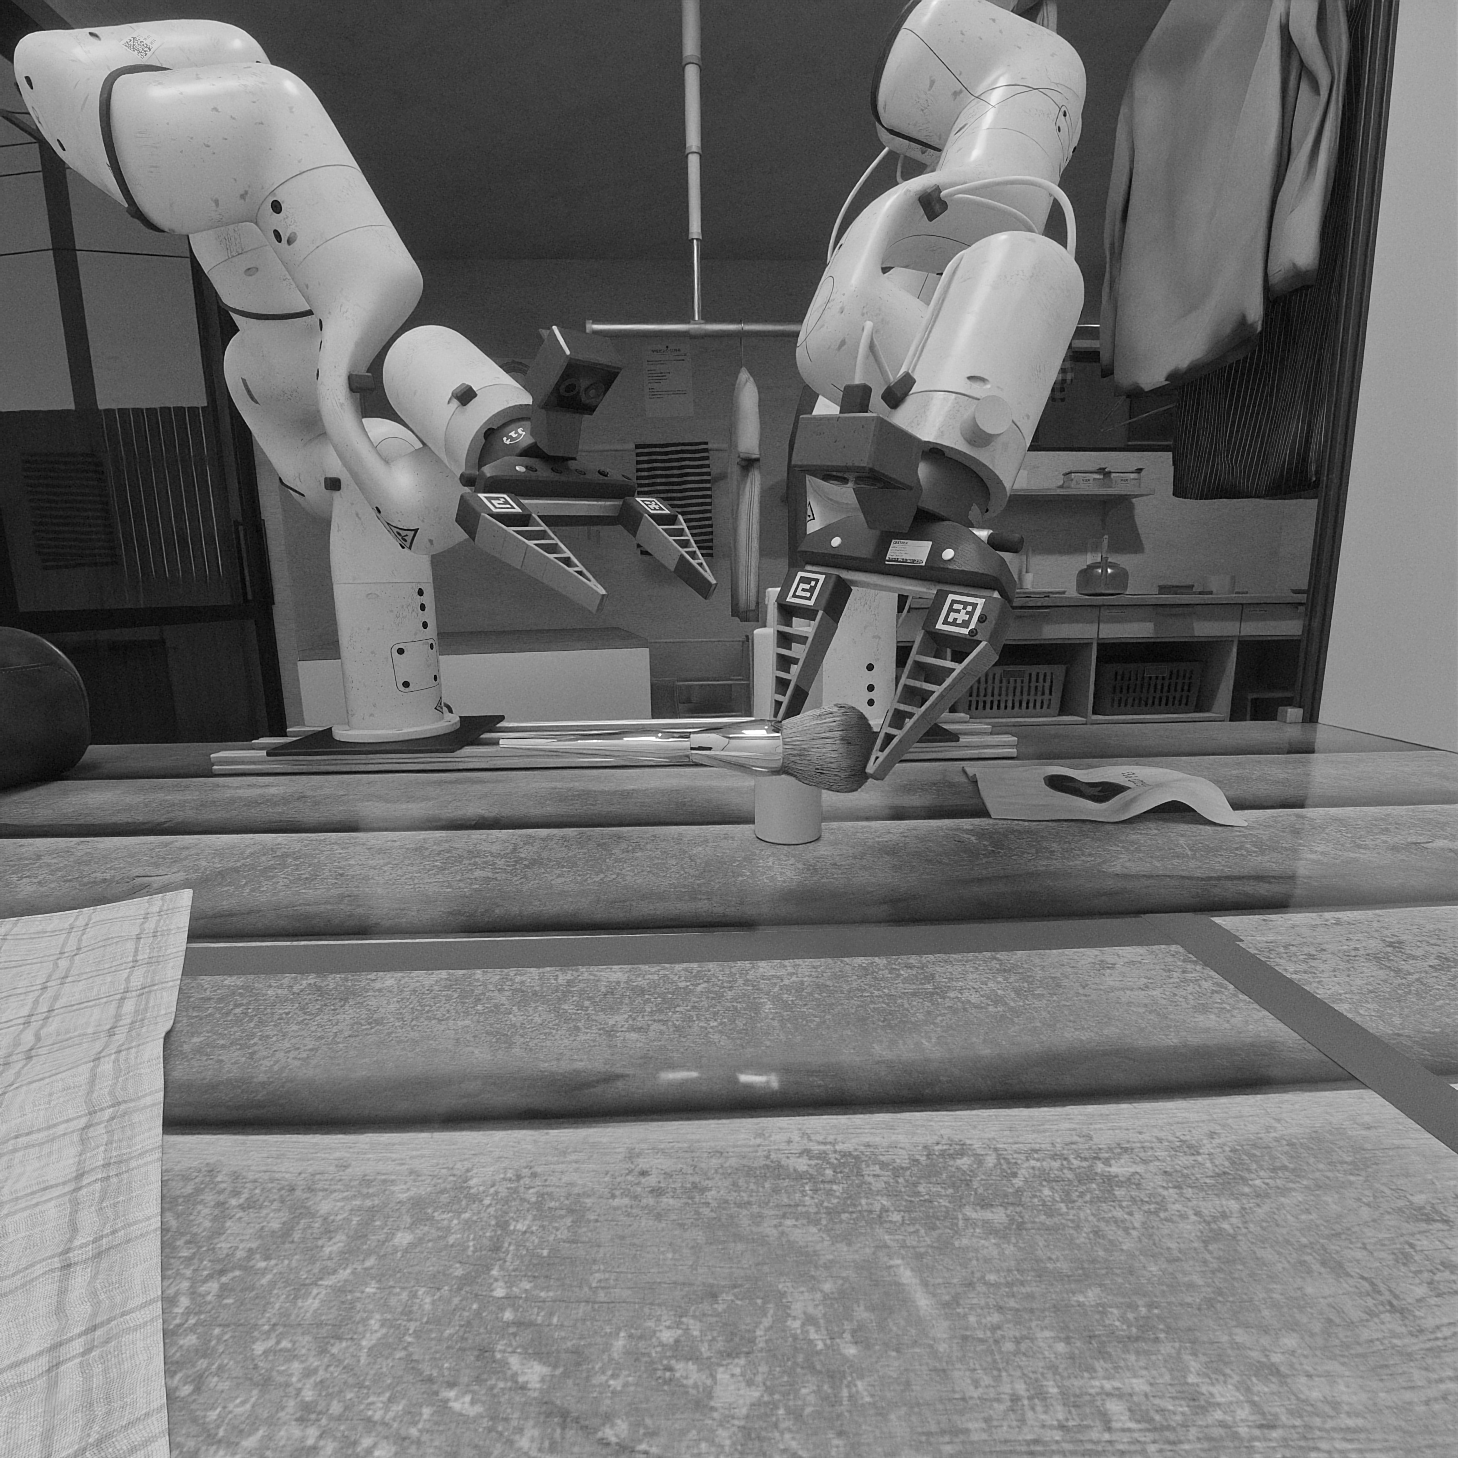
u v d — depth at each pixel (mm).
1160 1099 234
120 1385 149
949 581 348
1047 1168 207
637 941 349
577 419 444
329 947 346
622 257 2990
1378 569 777
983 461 343
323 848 484
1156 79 1118
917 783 624
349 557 685
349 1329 163
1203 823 506
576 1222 192
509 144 2207
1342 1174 201
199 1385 151
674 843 485
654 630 3294
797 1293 171
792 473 1760
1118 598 2768
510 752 694
